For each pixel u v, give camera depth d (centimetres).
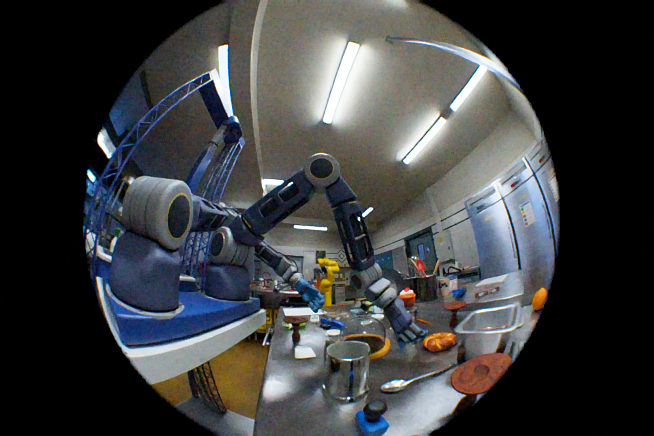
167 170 207.8
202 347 10.1
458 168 215.5
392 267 366.5
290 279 48.1
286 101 144.6
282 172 283.2
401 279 101.0
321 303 41.2
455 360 11.1
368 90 127.4
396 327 23.5
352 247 34.9
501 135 79.0
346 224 35.1
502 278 29.3
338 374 14.7
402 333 22.1
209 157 37.2
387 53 72.7
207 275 28.3
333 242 629.0
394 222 458.8
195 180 32.2
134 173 88.2
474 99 72.5
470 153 174.5
